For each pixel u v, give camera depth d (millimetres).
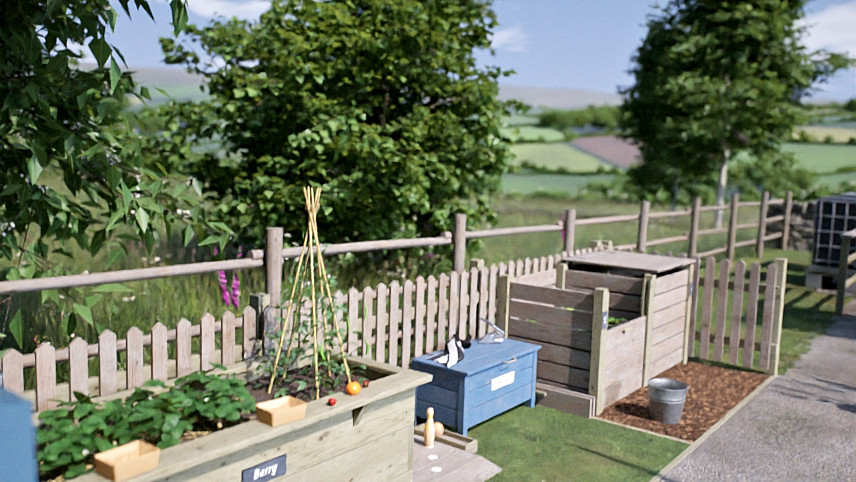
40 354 2818
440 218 8154
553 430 4609
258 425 2704
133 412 2789
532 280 5729
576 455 4260
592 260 5969
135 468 2248
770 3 17579
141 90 5609
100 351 3009
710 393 5501
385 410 3284
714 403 5272
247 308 3590
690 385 5686
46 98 3914
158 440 2680
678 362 6232
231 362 3540
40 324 6312
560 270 5996
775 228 15573
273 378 3323
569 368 5068
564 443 4436
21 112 3863
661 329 5828
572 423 4780
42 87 3919
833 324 8090
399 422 3372
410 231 8740
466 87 8935
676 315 6078
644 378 5591
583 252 6458
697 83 18054
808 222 15183
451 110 9582
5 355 2719
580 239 14533
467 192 10013
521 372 4909
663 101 19833
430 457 4076
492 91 8263
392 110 9295
